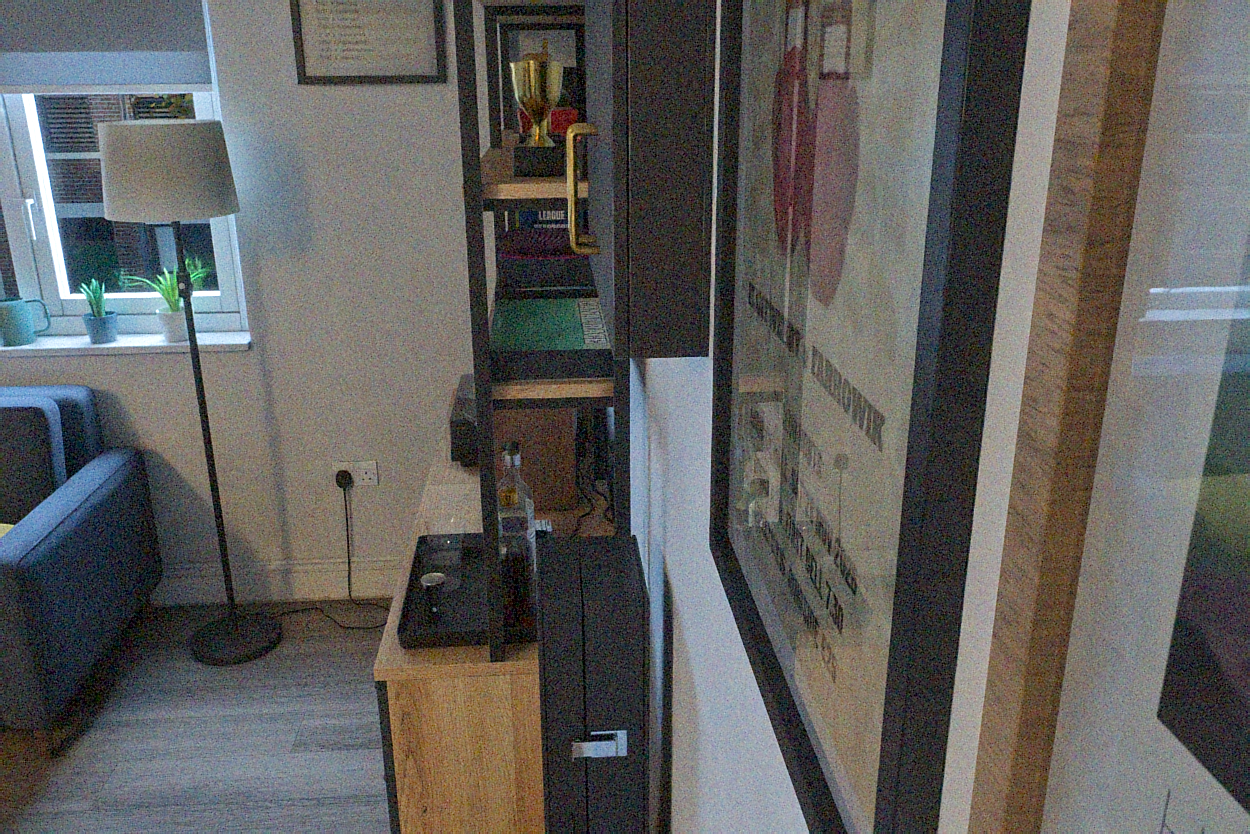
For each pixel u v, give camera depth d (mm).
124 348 3121
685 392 1134
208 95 3067
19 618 2455
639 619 1283
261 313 3147
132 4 2897
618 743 1337
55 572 2590
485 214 3101
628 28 857
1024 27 308
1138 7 229
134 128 2557
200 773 2599
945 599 369
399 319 3185
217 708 2866
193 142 2619
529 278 2003
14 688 2505
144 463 3181
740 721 847
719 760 968
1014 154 321
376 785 2550
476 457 2558
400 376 3243
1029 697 287
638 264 922
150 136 2565
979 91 312
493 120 2204
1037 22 303
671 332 944
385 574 3439
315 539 3401
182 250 2802
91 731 2769
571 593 1289
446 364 3242
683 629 1219
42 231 3158
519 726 1768
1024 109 313
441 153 3034
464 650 1762
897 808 398
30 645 2485
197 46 2945
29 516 2660
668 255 921
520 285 2006
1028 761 294
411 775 1784
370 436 3300
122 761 2647
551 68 1555
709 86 877
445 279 3155
